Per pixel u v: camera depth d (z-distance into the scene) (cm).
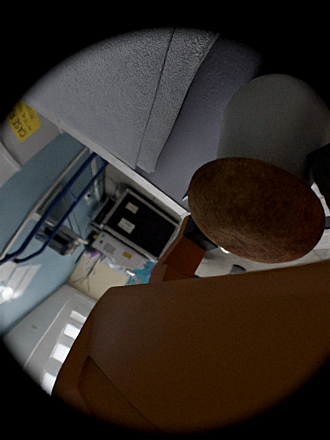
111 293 10.3
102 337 7.9
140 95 11.5
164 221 215.7
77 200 104.7
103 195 284.4
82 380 7.5
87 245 264.3
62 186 127.6
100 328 8.7
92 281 616.8
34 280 200.3
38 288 242.9
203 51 7.6
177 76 9.5
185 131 14.4
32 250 143.7
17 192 80.3
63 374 7.9
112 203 276.7
